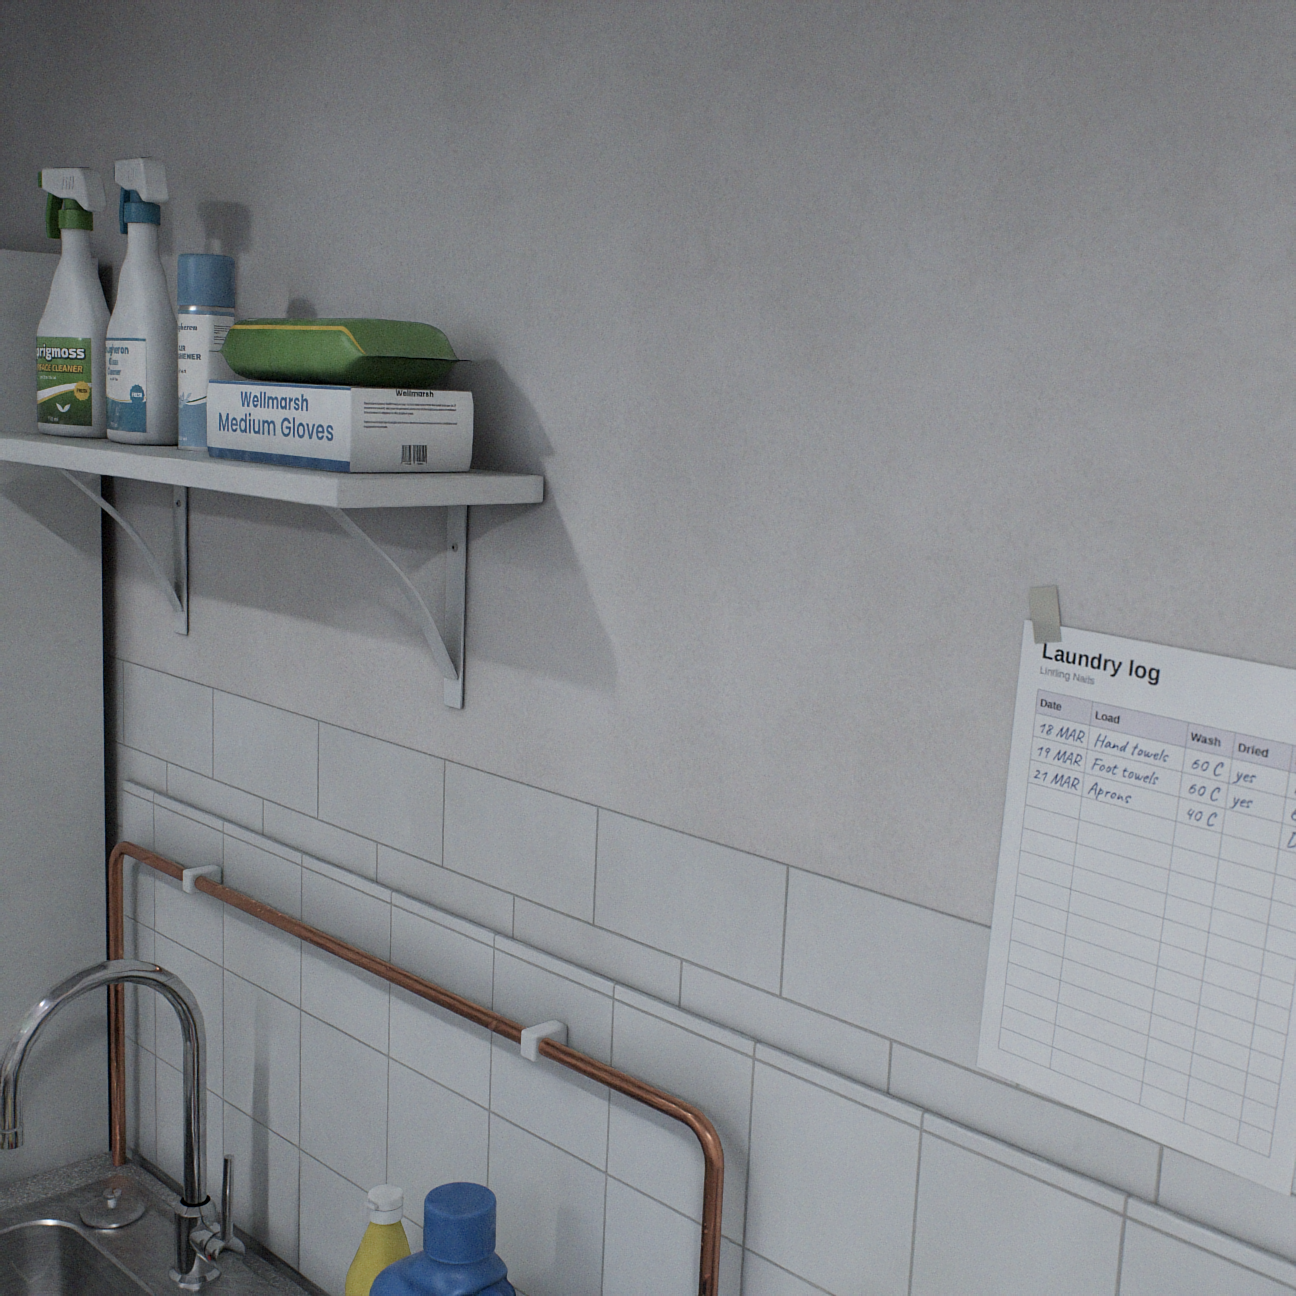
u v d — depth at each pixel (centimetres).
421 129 139.1
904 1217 110.2
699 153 116.6
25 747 180.1
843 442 109.5
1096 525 96.6
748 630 117.1
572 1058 128.8
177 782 179.1
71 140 184.4
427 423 127.3
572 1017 133.2
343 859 156.9
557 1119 135.7
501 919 140.2
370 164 144.6
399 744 148.9
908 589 106.7
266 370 130.9
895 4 103.6
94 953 189.7
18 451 154.6
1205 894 93.4
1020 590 100.7
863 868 111.3
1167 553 93.5
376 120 143.5
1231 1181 93.8
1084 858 98.9
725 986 121.6
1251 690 90.4
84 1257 173.5
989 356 100.8
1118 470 95.2
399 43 140.2
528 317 131.2
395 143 141.8
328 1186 162.2
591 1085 132.3
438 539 142.1
